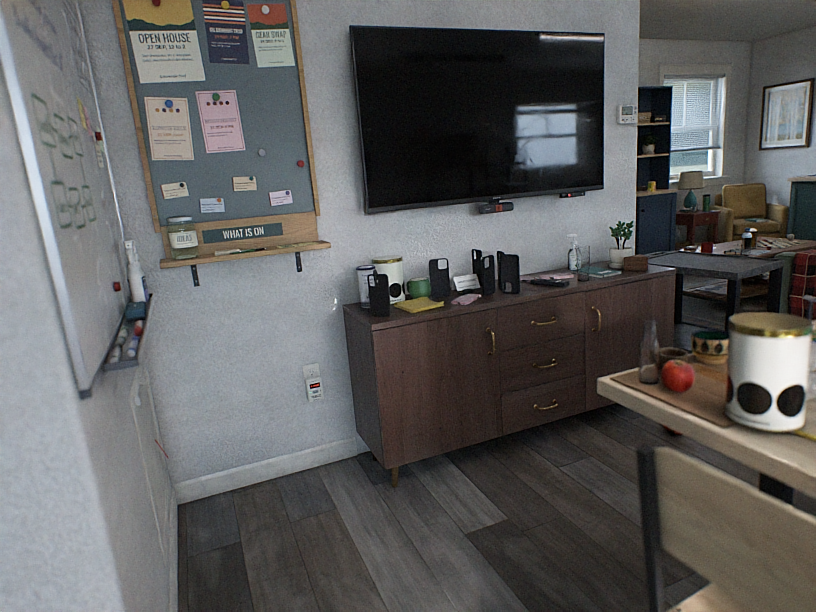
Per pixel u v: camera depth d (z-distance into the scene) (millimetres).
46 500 923
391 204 2267
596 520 1931
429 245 2468
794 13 5177
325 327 2345
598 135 2617
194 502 2232
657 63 5913
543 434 2569
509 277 2283
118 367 1111
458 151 2343
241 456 2304
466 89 2304
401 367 2059
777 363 945
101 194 1557
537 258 2716
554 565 1731
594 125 2597
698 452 2315
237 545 1944
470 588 1662
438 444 2190
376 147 2197
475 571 1731
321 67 2140
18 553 921
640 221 5728
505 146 2428
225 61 1997
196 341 2145
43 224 881
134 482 1358
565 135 2543
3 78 825
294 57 2088
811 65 5864
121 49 1854
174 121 1968
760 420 977
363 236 2337
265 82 2064
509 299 2195
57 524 937
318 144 2190
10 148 818
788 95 6110
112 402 1251
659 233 5877
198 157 2021
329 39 2133
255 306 2211
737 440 966
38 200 872
